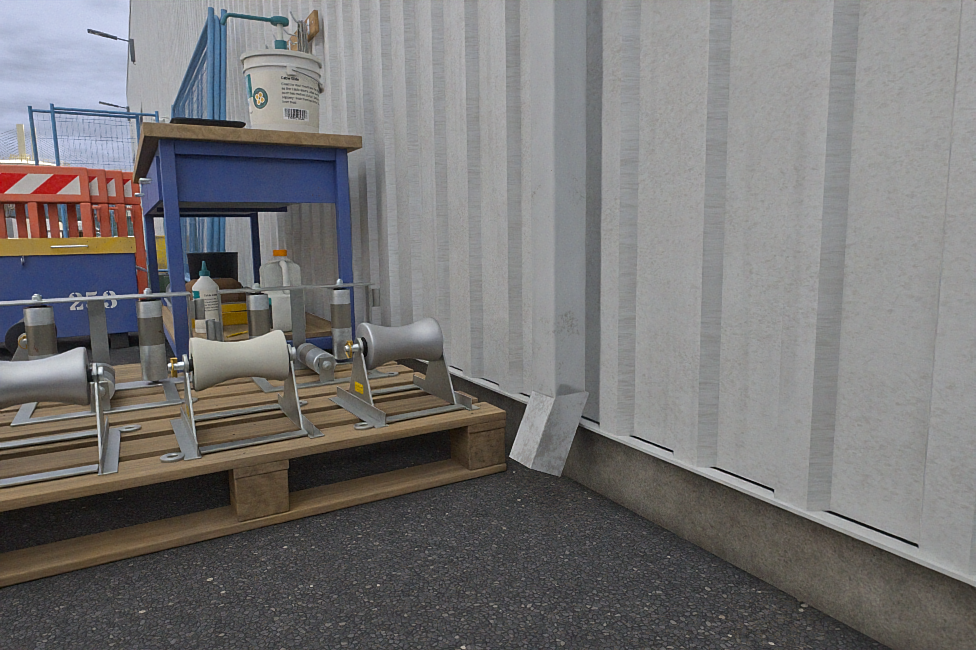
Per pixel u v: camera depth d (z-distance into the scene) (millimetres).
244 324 2426
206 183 1976
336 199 2170
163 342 1763
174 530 1160
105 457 1179
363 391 1447
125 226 4238
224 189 2004
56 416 1447
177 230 1920
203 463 1148
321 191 2155
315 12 2718
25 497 1013
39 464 1156
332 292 1985
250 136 1957
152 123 1823
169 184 1896
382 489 1332
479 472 1438
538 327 1284
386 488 1337
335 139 2087
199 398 1625
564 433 1279
